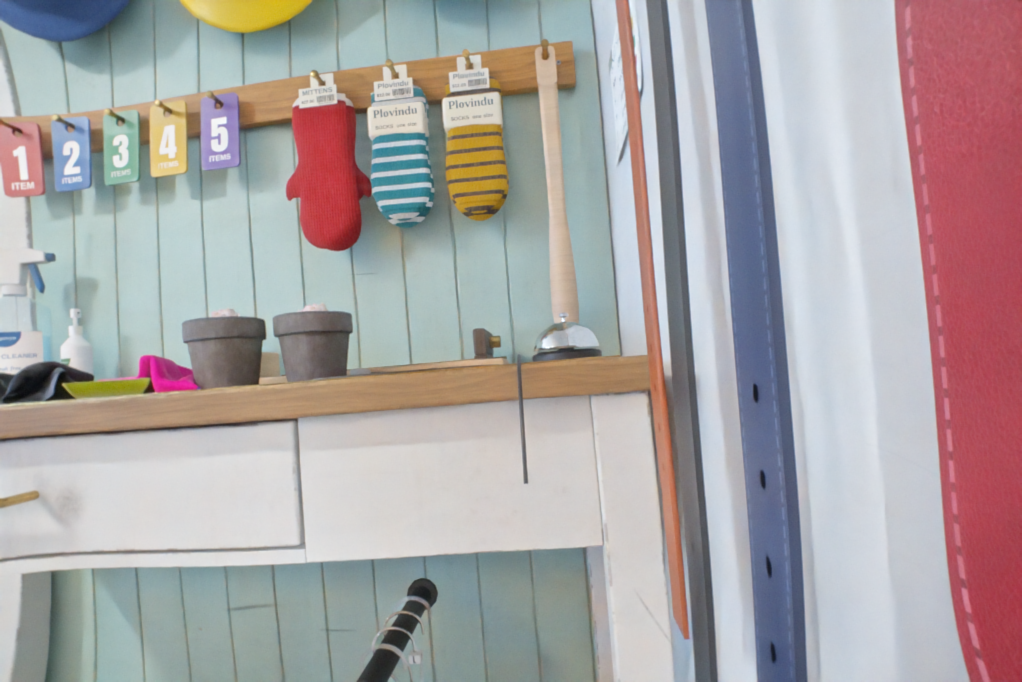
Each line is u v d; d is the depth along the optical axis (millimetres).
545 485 450
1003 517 73
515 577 869
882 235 184
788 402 145
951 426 81
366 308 902
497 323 884
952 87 77
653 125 523
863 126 188
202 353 614
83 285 945
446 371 434
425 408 460
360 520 461
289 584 898
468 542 453
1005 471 72
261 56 932
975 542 78
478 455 455
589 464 448
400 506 459
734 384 352
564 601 862
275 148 924
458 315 891
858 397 209
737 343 174
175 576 914
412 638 631
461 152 834
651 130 534
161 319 933
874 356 196
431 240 897
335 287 908
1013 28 70
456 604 875
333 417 466
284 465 466
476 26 903
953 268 79
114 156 899
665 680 426
